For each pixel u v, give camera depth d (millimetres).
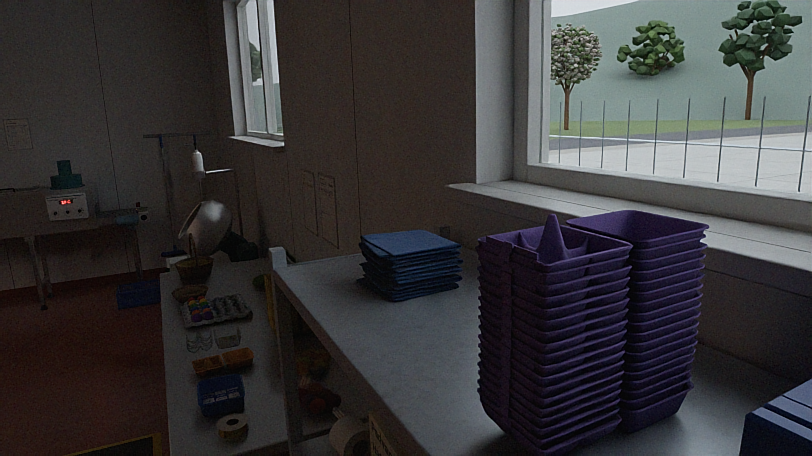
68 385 3521
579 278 426
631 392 490
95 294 5405
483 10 1147
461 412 567
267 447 1442
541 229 525
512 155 1256
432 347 727
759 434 268
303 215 2774
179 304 2563
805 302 602
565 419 455
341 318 840
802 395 286
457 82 1242
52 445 2849
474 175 1228
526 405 458
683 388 542
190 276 2924
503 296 466
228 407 1598
